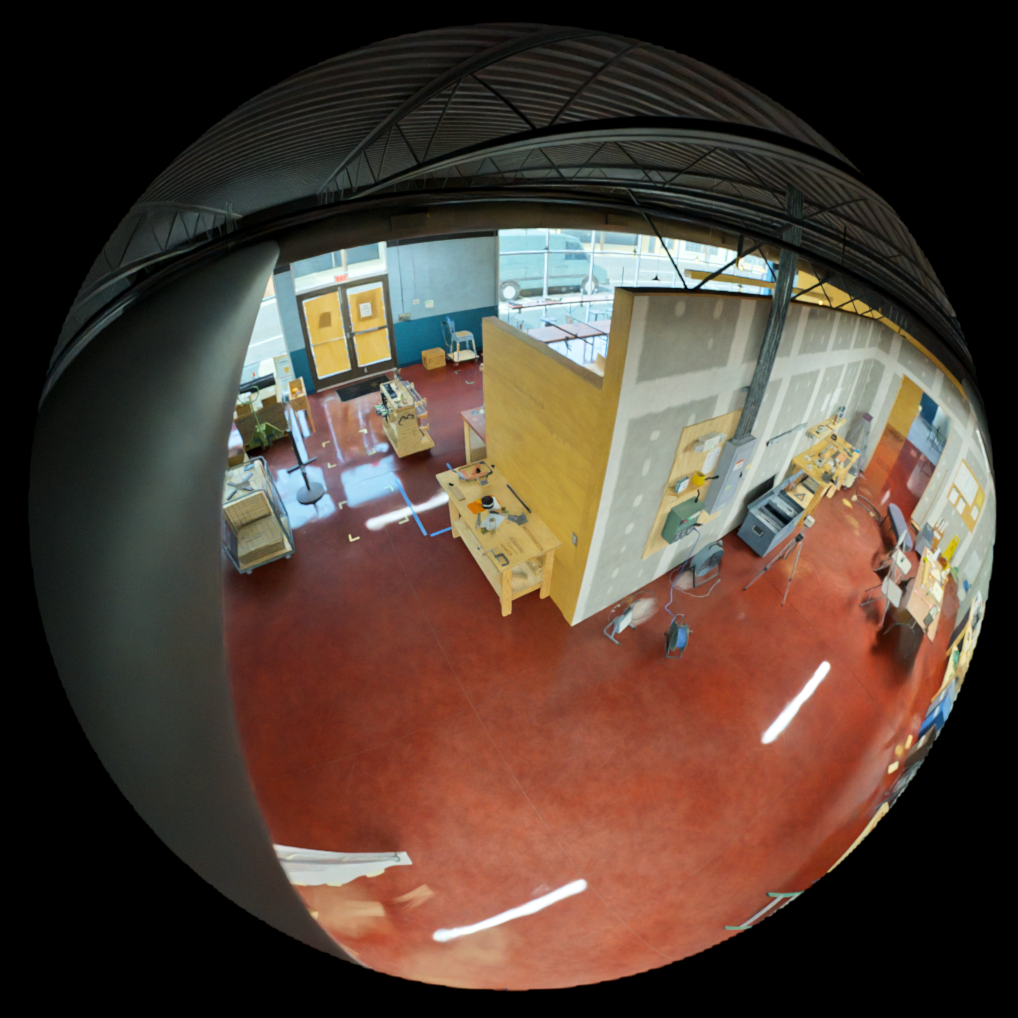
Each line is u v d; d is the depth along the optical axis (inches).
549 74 30.77
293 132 42.04
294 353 275.28
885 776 76.68
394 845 90.93
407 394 215.93
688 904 68.14
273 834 84.31
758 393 116.41
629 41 12.27
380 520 197.69
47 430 3.59
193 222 102.79
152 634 5.11
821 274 314.67
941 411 253.88
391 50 16.45
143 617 5.03
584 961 53.16
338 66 15.98
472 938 64.66
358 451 241.47
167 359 10.47
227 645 139.25
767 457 163.04
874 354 194.37
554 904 76.36
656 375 90.55
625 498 116.79
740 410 121.09
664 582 170.87
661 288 78.81
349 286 267.61
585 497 116.43
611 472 105.20
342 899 70.38
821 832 72.79
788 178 58.68
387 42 12.17
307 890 69.42
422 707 129.72
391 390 224.35
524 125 70.37
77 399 5.21
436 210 144.83
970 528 131.52
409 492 213.30
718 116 33.44
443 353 326.81
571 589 144.74
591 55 21.34
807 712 117.33
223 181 59.39
